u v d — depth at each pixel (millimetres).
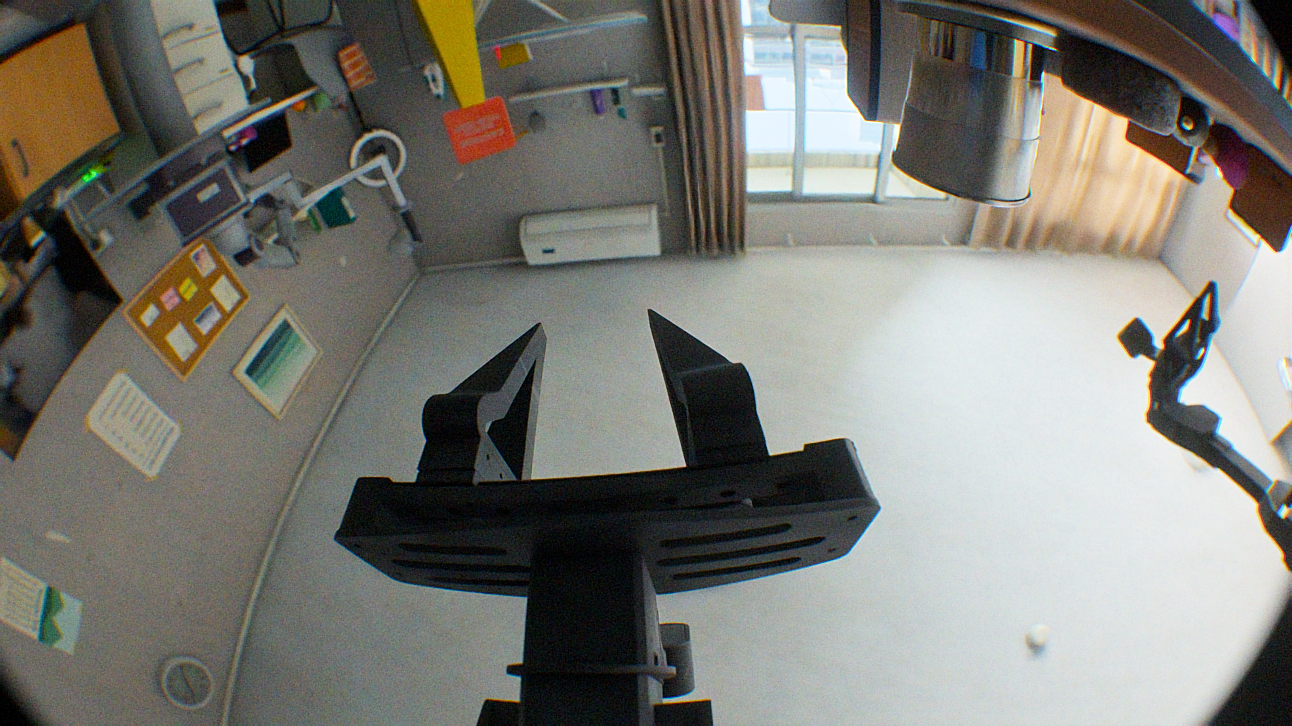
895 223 2486
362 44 1837
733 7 1543
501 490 116
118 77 538
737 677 1063
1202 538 628
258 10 1199
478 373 161
